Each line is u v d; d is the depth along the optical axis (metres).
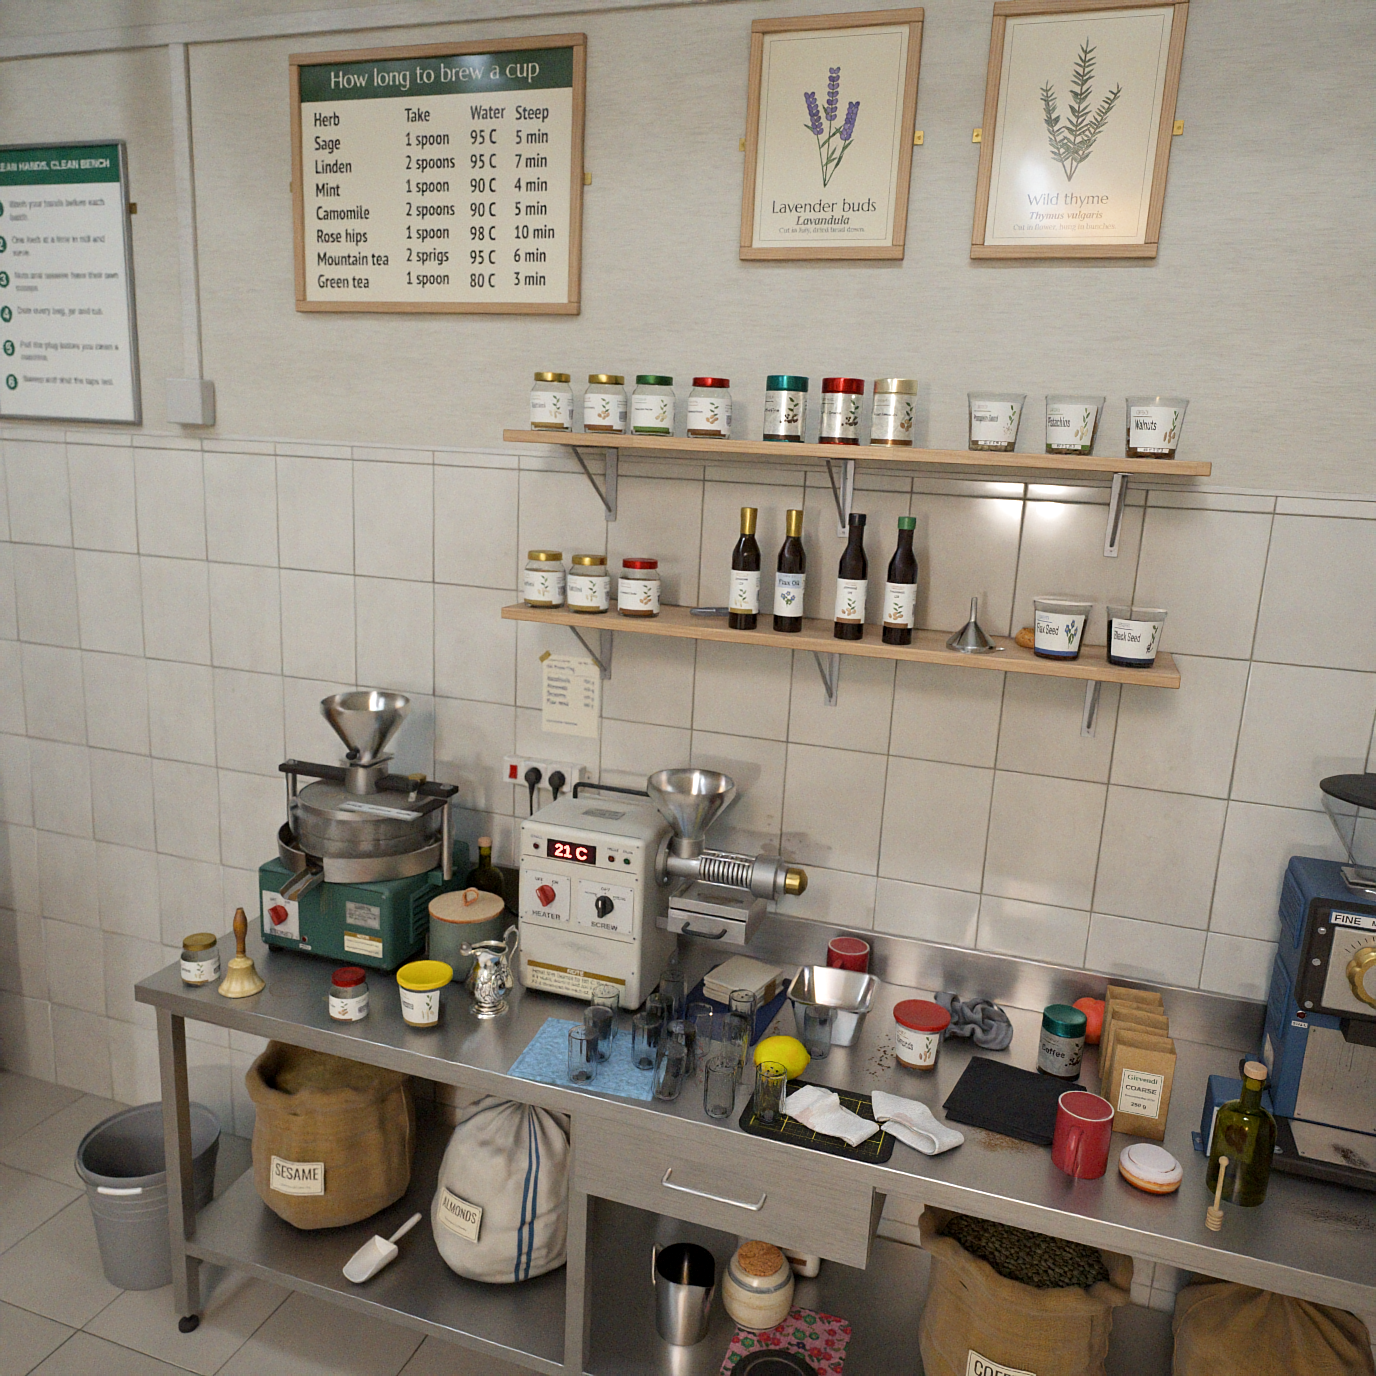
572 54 2.110
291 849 2.163
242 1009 2.025
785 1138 1.718
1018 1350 1.806
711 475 2.187
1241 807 1.987
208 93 2.386
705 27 2.031
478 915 2.146
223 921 2.820
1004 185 1.913
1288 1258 1.513
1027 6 1.842
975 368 1.992
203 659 2.681
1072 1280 1.889
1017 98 1.881
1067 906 2.121
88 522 2.715
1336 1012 1.657
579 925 2.059
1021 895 2.146
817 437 2.106
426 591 2.446
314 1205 2.256
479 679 2.444
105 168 2.497
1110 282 1.896
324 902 2.173
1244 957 2.034
